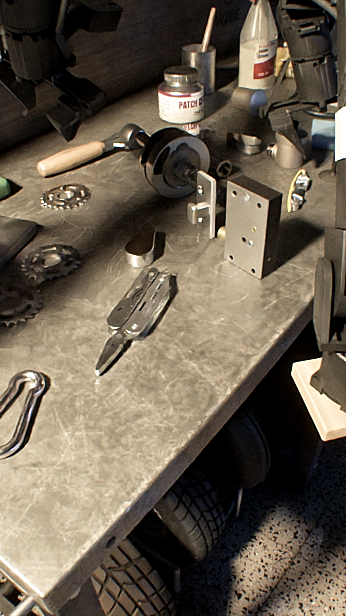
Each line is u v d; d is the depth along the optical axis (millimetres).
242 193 570
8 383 506
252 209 570
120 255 656
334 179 787
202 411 478
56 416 476
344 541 1248
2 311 577
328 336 411
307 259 643
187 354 530
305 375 484
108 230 698
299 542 1254
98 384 504
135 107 1024
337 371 431
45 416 476
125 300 569
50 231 700
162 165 723
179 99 915
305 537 1263
